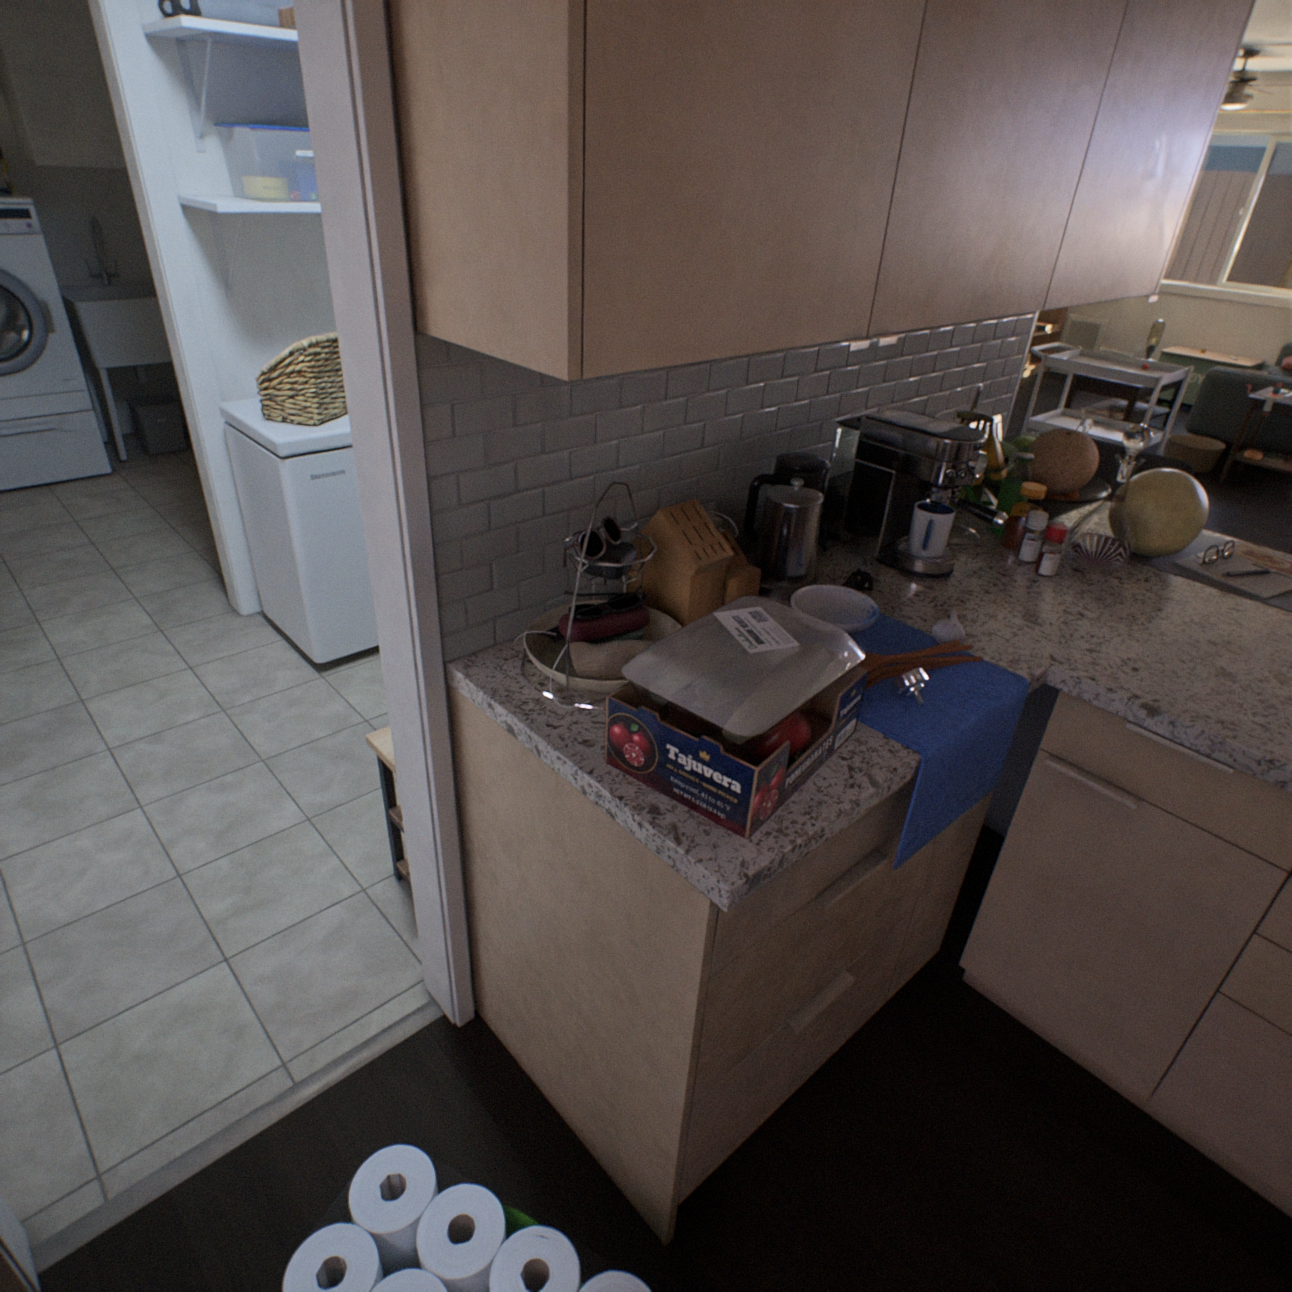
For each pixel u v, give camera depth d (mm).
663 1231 1437
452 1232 1237
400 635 1330
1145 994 1541
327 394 2669
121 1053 1708
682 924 1073
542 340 905
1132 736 1409
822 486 1662
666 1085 1252
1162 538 1797
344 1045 1745
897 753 1209
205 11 2247
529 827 1328
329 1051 1732
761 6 864
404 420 1127
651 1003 1205
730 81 876
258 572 3111
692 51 831
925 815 1311
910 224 1180
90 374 4799
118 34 2340
